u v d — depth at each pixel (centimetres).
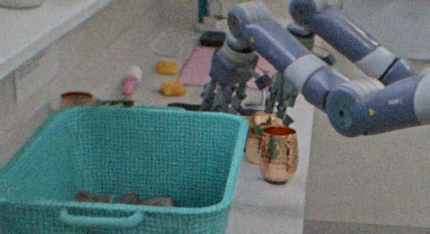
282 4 342.1
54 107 213.2
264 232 166.1
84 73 237.8
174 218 124.3
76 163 166.6
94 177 169.3
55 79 218.3
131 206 123.2
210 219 125.9
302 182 191.6
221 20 326.6
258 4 166.3
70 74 231.0
